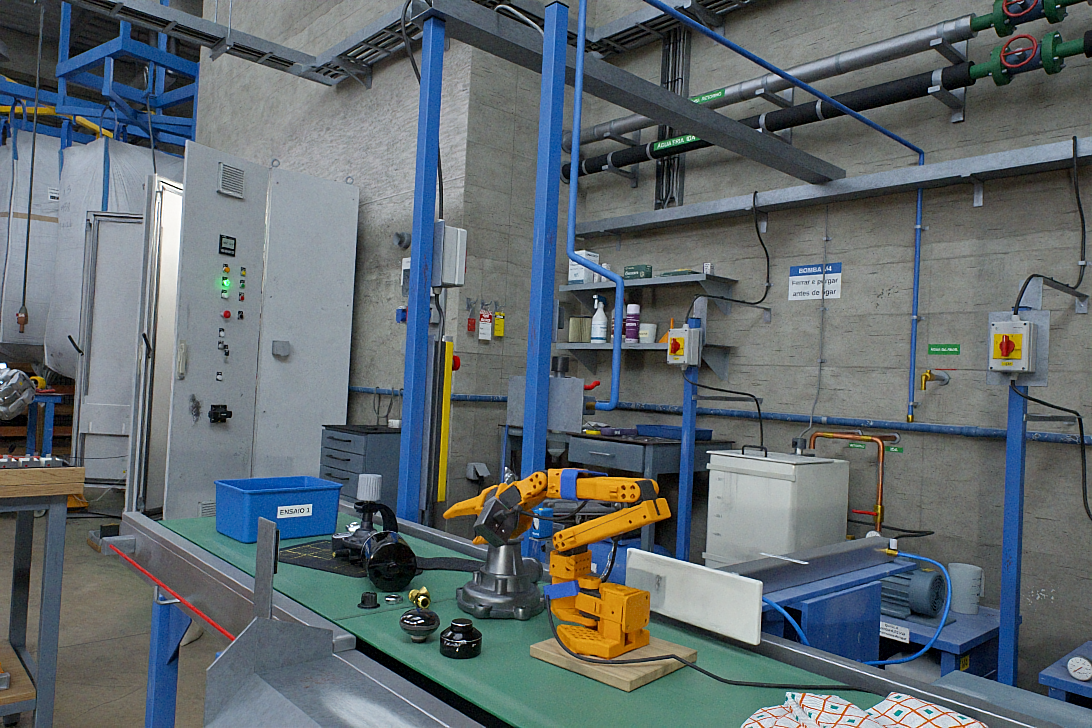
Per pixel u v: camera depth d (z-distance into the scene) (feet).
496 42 6.720
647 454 10.589
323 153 16.587
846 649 3.996
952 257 9.622
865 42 10.608
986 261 9.332
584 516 7.879
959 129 9.641
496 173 13.090
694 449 11.142
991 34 9.426
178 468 12.206
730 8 12.172
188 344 12.282
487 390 13.054
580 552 3.188
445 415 6.361
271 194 13.587
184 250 12.156
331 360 14.402
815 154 11.075
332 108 16.376
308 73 15.936
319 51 16.990
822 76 10.397
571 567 3.121
